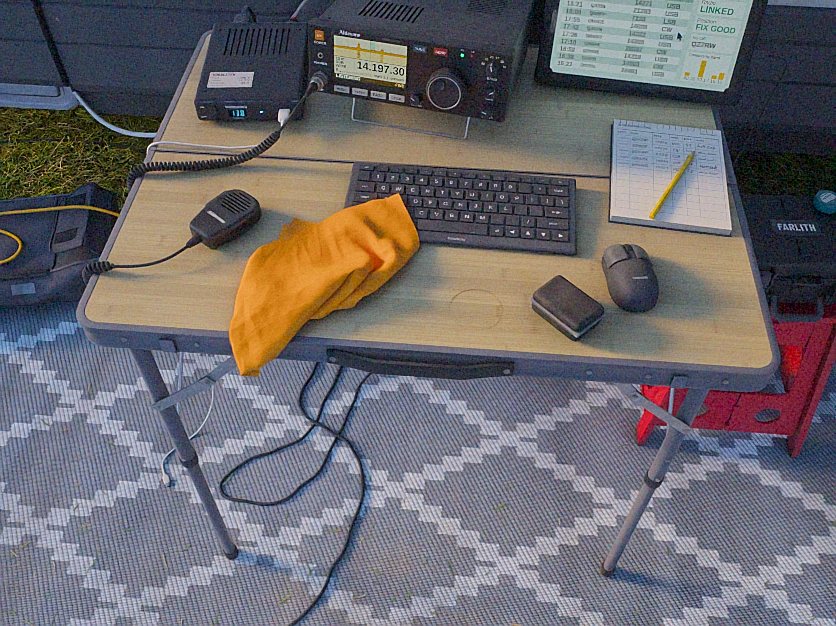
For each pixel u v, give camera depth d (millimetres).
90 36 1481
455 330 898
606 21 1125
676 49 1129
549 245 971
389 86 1060
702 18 1102
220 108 1106
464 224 988
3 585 1400
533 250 970
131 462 1556
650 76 1155
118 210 1874
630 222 1007
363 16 1070
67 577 1411
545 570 1429
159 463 1556
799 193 2050
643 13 1111
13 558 1432
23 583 1403
